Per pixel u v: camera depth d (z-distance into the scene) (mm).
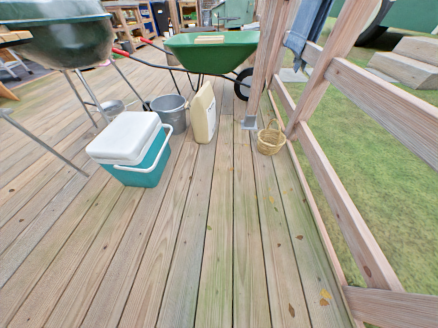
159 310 531
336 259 603
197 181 892
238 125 1280
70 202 826
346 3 600
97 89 1969
